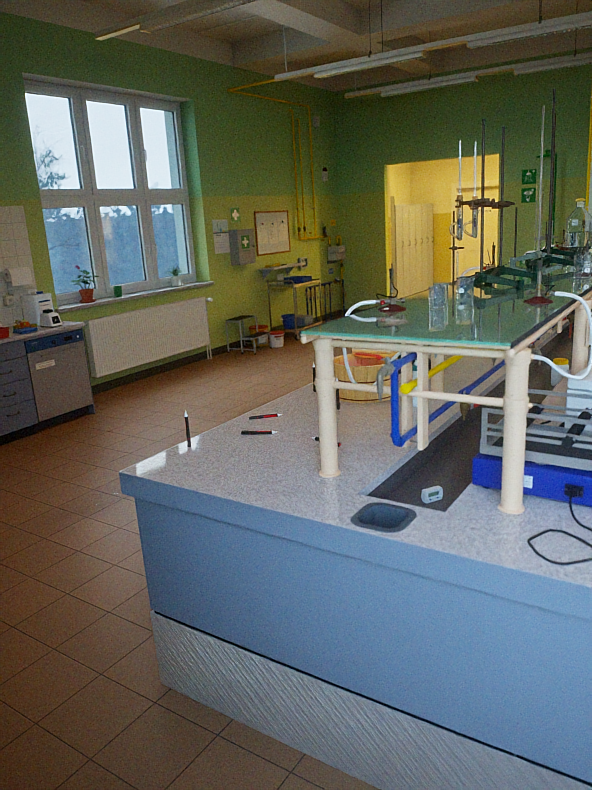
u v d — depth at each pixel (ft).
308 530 5.636
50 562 10.838
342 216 34.303
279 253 30.145
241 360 25.725
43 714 7.364
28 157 18.800
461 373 10.185
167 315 23.830
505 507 5.489
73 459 15.723
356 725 6.074
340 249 33.600
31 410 17.559
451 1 20.692
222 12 21.783
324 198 32.980
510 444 5.309
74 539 11.610
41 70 18.810
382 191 32.651
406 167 40.924
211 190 25.710
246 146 27.253
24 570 10.622
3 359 16.683
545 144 27.800
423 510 5.620
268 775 6.372
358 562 5.525
